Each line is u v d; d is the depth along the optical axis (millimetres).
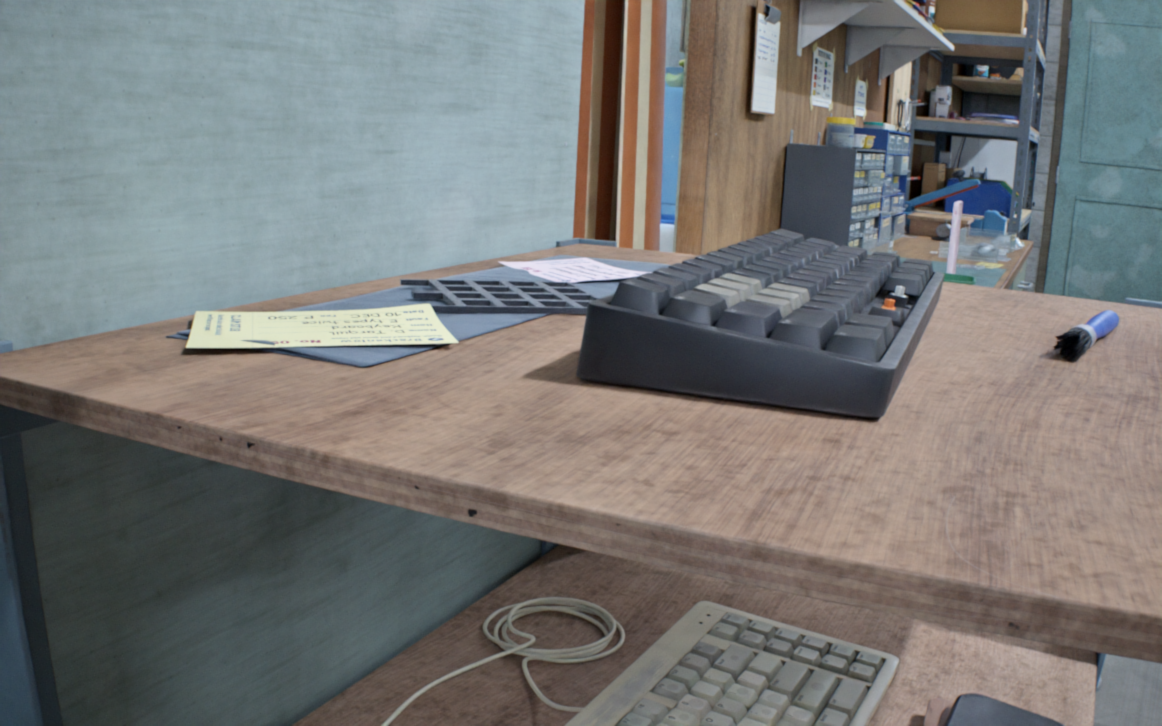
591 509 255
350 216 586
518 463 287
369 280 612
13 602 373
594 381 377
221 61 477
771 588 238
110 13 413
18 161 388
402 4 592
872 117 3090
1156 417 362
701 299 376
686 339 360
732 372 356
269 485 561
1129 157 4775
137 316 460
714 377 359
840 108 2697
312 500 596
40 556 427
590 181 1928
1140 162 4756
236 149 497
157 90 446
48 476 427
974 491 276
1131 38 4642
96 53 412
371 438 303
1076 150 4885
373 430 311
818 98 2471
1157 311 634
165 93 450
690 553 245
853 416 349
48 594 433
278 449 296
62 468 433
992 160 4592
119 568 470
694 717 589
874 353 344
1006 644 720
